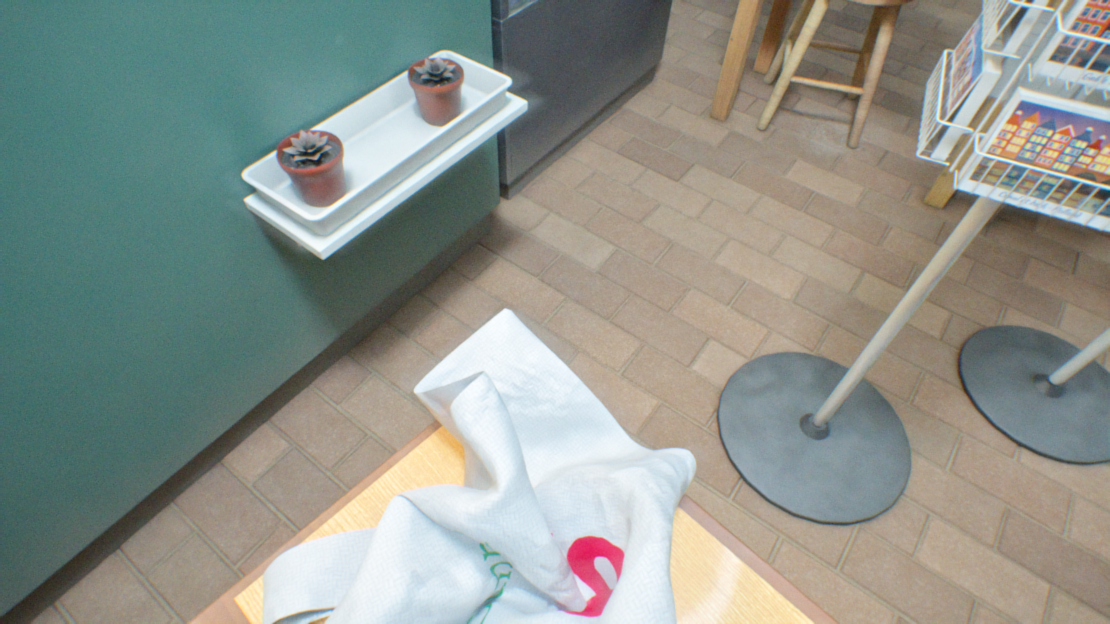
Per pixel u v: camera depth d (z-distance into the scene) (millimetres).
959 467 1214
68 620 1007
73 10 631
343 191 902
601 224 1610
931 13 2381
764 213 1654
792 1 1899
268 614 384
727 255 1553
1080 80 554
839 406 1270
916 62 2154
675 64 2108
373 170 949
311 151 853
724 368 1342
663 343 1379
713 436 1241
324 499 1139
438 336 1374
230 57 788
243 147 867
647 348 1370
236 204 903
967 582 1080
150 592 1035
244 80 819
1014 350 1373
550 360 467
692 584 421
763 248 1572
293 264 1055
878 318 1441
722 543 440
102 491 962
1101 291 1513
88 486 936
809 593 1062
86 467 917
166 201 814
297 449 1200
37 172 676
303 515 1120
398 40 1000
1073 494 1189
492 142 1360
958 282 1520
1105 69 540
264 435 1214
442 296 1445
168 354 936
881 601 1060
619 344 1374
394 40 993
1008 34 587
